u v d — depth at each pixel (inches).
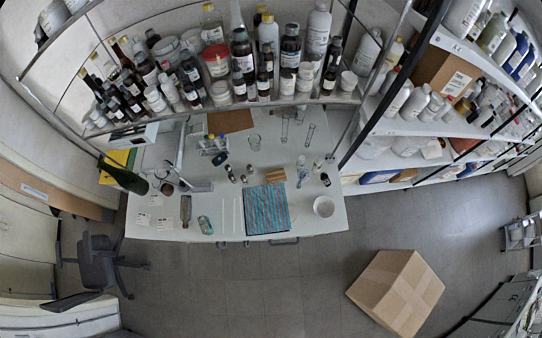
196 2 17.62
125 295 46.85
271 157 32.27
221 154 31.80
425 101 19.54
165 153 30.28
